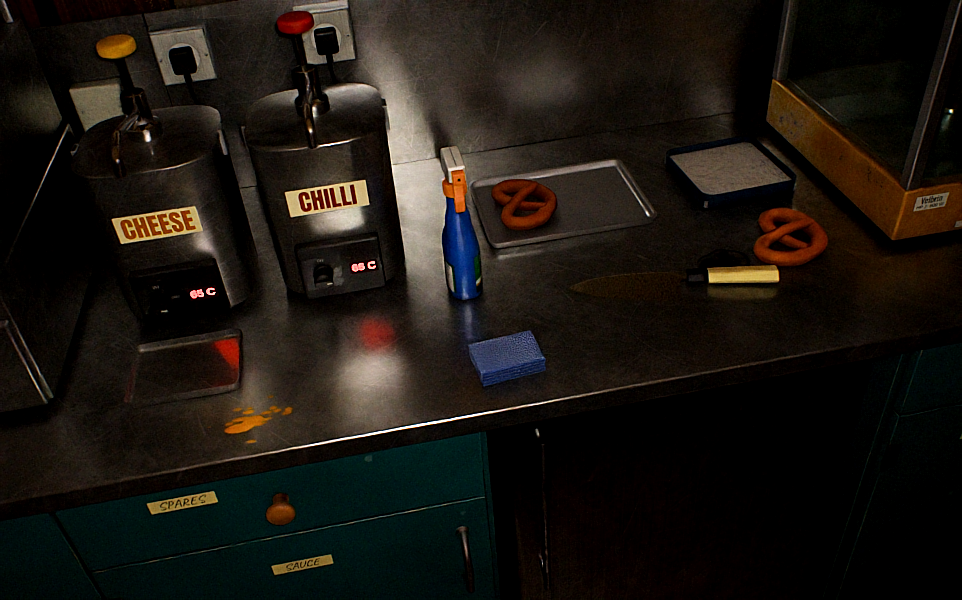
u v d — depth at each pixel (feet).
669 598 4.885
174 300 3.907
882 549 4.792
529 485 4.043
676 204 4.590
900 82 4.801
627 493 4.218
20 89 3.871
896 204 4.018
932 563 4.989
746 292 3.948
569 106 5.155
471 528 4.003
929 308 3.763
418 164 5.162
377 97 3.958
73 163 3.657
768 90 5.338
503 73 4.949
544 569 4.247
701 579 4.823
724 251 4.217
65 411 3.653
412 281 4.214
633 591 4.771
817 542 4.808
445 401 3.528
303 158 3.653
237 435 3.463
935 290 3.857
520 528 4.233
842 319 3.748
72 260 4.156
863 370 3.974
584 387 3.532
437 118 5.046
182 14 4.429
